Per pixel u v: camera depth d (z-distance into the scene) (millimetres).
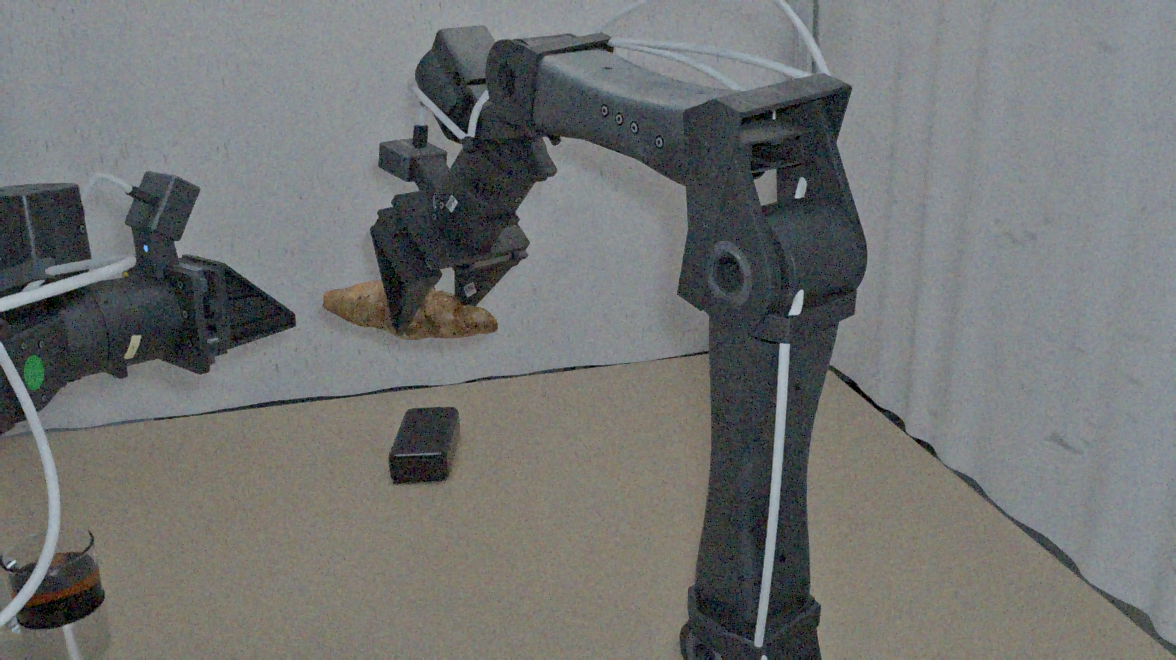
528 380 1534
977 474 1196
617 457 1291
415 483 1247
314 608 1013
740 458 623
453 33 811
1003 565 1038
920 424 1301
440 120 819
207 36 1318
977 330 1155
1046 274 1025
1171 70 846
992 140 1085
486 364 1548
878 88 1319
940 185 1192
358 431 1390
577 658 927
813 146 596
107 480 1284
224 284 772
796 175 615
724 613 676
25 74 1283
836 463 1254
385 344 1505
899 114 1267
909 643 929
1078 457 1016
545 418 1407
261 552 1114
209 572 1081
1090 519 1000
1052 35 986
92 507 1221
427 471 1238
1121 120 903
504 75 756
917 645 926
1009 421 1113
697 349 1613
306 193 1407
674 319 1582
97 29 1284
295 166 1394
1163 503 919
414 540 1125
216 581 1064
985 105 1086
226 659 944
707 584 680
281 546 1124
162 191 735
